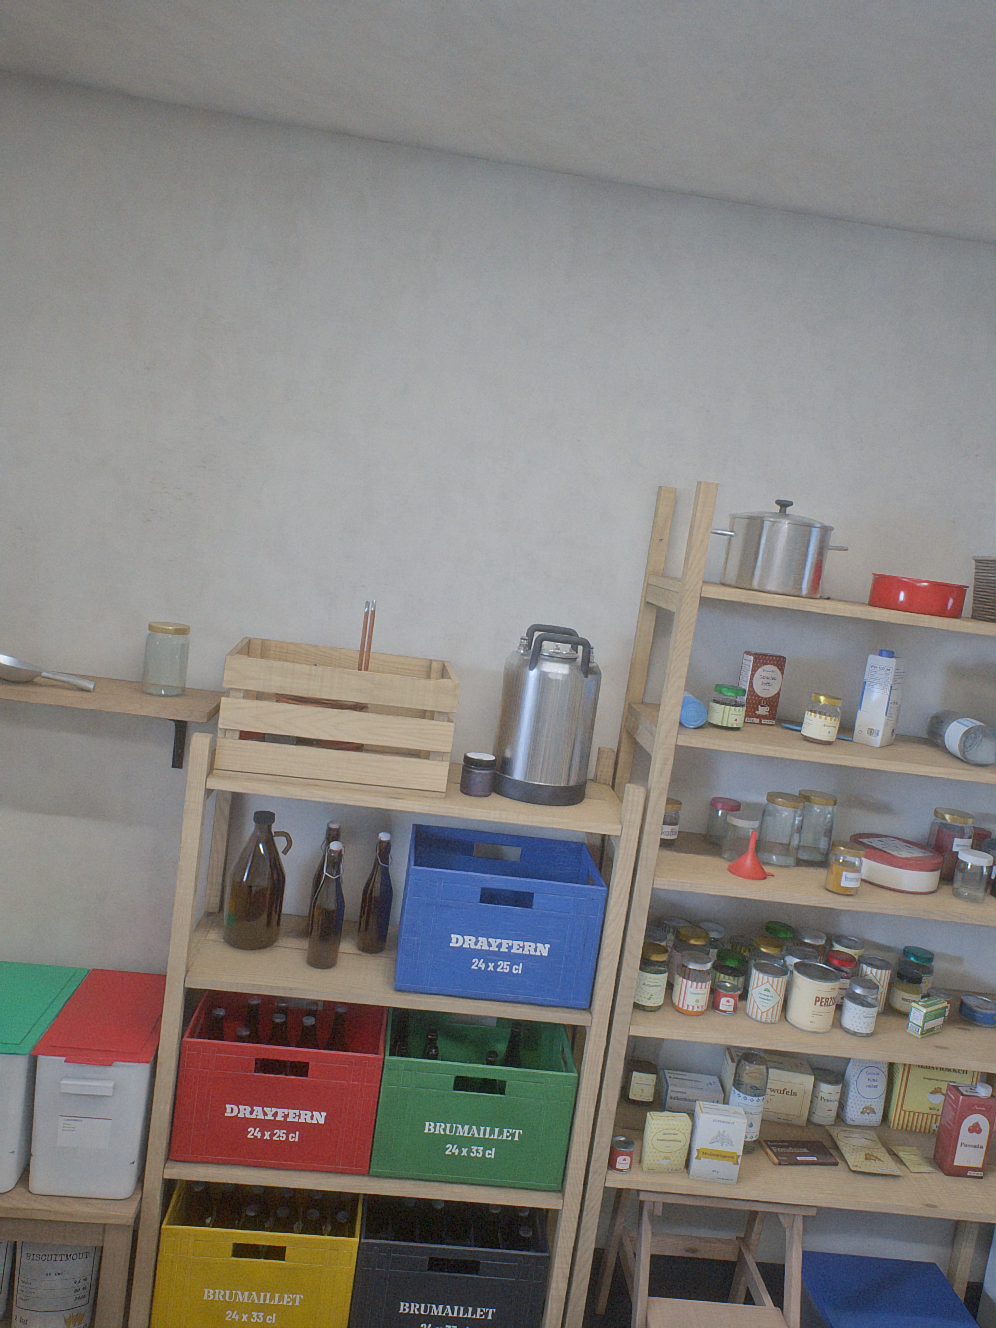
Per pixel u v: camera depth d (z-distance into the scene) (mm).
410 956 2127
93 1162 2093
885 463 2415
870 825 2540
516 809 2107
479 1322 2256
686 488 2390
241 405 2294
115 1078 2067
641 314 2327
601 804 2243
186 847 2039
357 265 2269
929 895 2267
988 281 2371
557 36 1660
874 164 1994
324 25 1739
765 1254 2687
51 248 2221
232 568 2343
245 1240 2190
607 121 1962
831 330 2362
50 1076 2057
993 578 2270
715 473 2390
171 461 2301
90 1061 2037
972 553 2460
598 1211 2215
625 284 2315
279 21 1749
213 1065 2129
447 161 2252
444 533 2365
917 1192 2320
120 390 2272
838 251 2338
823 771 2512
